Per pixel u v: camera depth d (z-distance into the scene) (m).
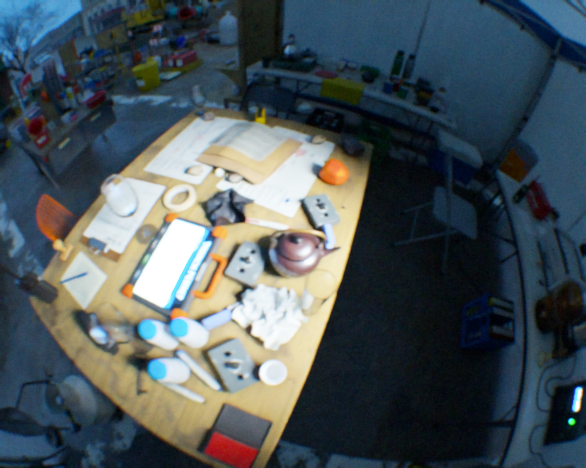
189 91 3.127
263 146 0.867
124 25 2.869
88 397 0.689
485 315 1.121
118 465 0.633
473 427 0.838
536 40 0.768
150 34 6.912
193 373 0.435
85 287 0.514
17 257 1.325
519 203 1.023
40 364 0.871
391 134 2.601
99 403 0.727
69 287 0.504
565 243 0.673
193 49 5.084
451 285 1.488
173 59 3.554
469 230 1.246
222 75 3.539
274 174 0.796
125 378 0.399
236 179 0.743
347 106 2.579
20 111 4.497
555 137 1.039
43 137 1.279
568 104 0.756
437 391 1.051
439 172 2.256
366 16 1.614
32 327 1.014
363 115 2.790
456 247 1.690
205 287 0.558
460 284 1.492
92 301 0.495
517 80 1.276
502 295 1.420
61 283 0.501
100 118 1.759
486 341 1.002
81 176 1.988
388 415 0.993
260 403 0.410
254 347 0.484
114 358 0.421
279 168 0.815
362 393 1.087
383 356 1.214
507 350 1.139
